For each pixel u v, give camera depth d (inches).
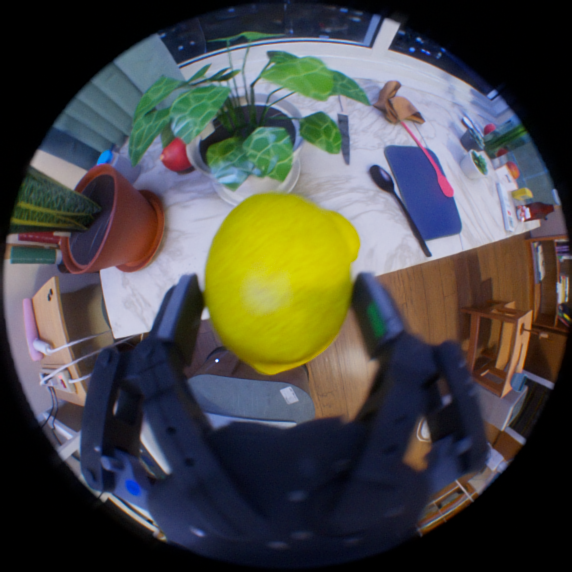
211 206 13.45
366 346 3.43
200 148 8.91
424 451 38.18
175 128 4.22
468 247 13.83
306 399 24.34
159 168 13.20
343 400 36.58
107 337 30.67
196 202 13.41
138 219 10.04
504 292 36.34
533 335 32.53
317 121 6.11
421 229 13.55
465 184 13.54
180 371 2.77
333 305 3.36
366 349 3.42
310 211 3.39
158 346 2.35
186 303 3.12
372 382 2.94
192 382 24.07
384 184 13.44
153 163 13.16
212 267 3.41
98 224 8.01
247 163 6.50
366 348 3.42
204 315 13.78
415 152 13.24
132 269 13.04
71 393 10.79
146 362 2.15
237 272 3.05
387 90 10.99
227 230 3.32
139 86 6.04
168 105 9.78
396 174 13.34
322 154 13.37
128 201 8.53
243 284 3.03
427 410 2.42
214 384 24.10
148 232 11.83
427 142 13.33
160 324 2.84
